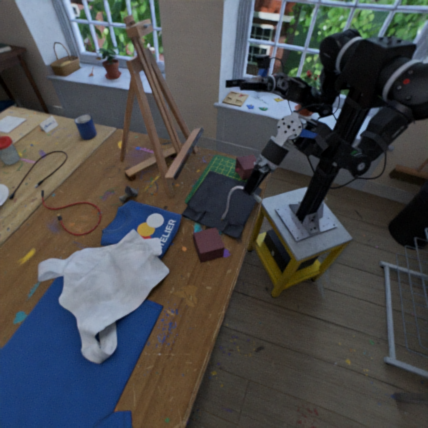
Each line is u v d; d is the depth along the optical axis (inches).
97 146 42.91
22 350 22.53
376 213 73.15
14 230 31.51
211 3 55.92
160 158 31.79
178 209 34.37
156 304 25.99
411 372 46.83
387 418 42.32
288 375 46.50
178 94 78.03
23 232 31.30
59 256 29.32
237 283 58.70
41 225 32.09
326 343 50.25
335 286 58.39
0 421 19.36
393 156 67.26
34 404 20.01
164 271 27.50
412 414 42.84
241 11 65.95
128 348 23.19
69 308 24.77
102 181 37.45
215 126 82.43
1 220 32.41
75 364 22.03
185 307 26.14
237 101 76.26
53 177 37.89
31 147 42.75
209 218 33.41
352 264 62.16
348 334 51.36
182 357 23.05
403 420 42.27
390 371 46.86
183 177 38.27
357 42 25.89
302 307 55.20
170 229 30.50
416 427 41.82
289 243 43.80
